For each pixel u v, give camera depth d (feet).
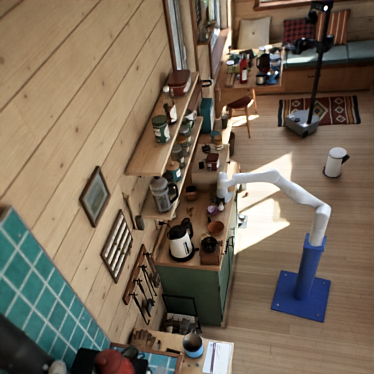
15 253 3.409
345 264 10.330
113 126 5.429
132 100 6.028
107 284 5.754
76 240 4.692
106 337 5.624
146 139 6.435
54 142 4.029
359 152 13.096
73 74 4.268
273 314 9.786
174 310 9.729
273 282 10.403
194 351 6.191
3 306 3.318
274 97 16.370
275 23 15.753
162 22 7.092
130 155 6.179
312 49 15.358
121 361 3.728
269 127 15.039
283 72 15.459
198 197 8.917
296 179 12.838
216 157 8.259
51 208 4.093
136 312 7.221
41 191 3.885
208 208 8.358
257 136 14.811
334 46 15.160
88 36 4.510
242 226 11.933
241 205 12.547
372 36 15.264
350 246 10.675
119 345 5.782
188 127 7.610
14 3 3.249
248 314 9.924
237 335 9.604
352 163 12.813
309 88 15.736
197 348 6.337
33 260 3.683
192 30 9.333
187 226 7.502
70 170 4.400
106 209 5.466
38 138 3.755
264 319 9.744
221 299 8.769
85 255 4.967
